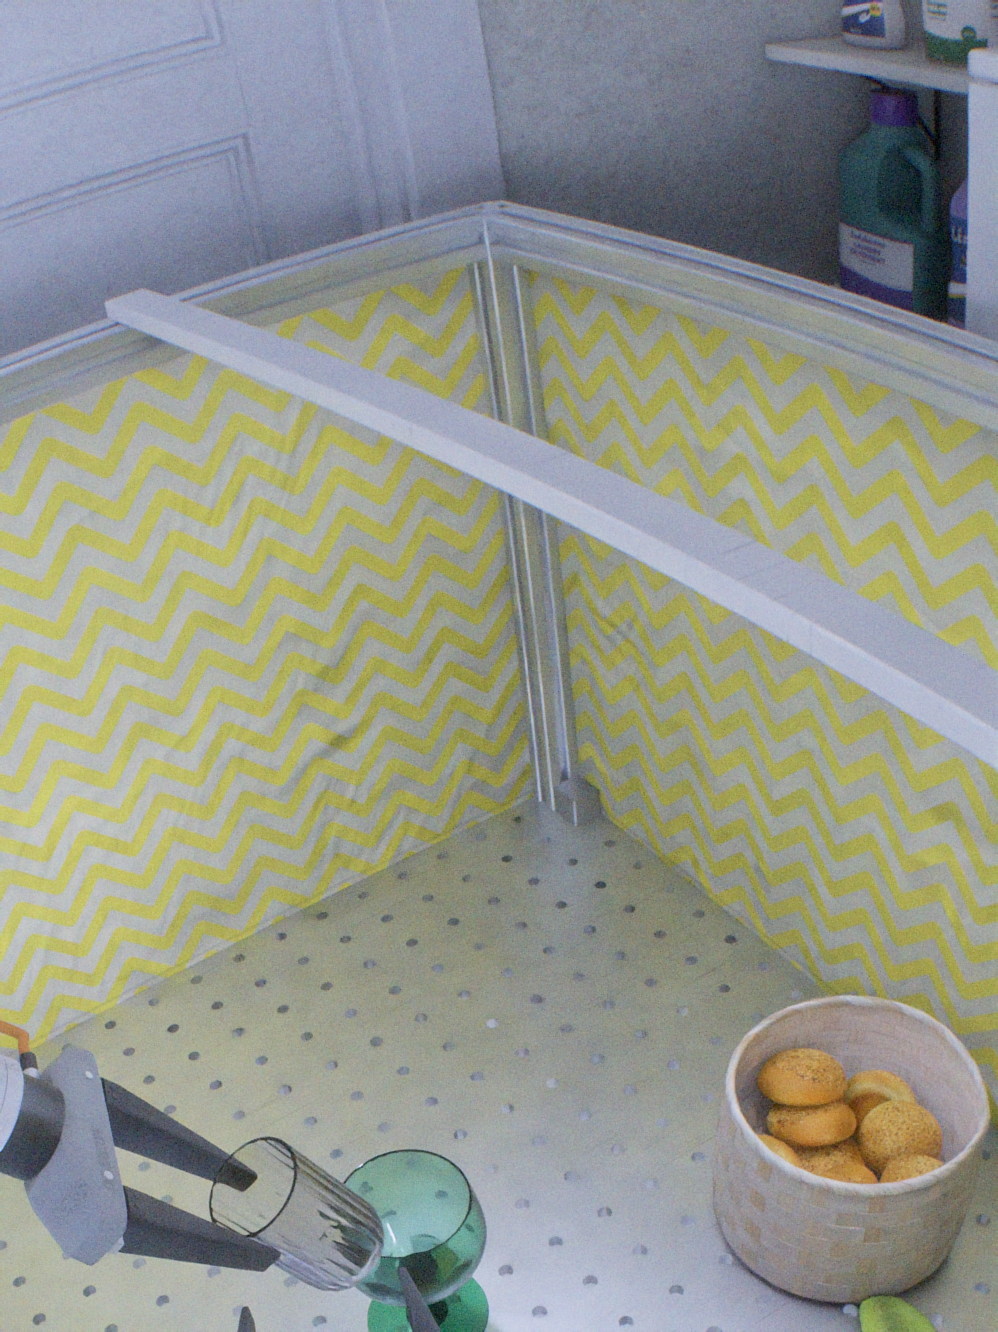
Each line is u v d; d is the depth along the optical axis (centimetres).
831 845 120.4
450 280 111.2
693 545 58.5
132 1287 126.5
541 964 142.0
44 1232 132.2
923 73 114.3
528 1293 118.9
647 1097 129.3
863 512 93.7
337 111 128.3
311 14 118.9
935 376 76.7
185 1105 138.8
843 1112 115.0
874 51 122.8
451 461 70.4
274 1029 142.9
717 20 127.8
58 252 128.6
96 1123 77.7
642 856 149.6
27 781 126.7
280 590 125.9
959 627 91.9
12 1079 72.9
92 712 125.3
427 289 111.0
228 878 145.9
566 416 118.6
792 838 125.2
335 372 79.0
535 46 123.5
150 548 116.9
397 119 124.0
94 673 122.7
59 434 105.7
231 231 134.9
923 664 50.5
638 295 94.8
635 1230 120.7
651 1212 121.6
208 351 88.5
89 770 129.2
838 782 114.7
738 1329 113.2
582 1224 122.1
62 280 131.1
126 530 114.6
